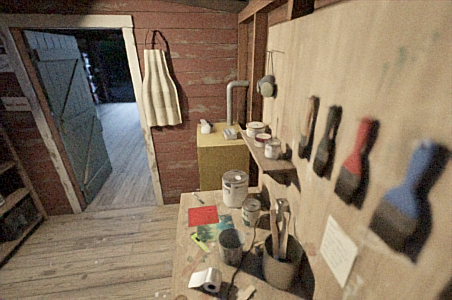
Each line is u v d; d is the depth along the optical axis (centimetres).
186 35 193.8
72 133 245.7
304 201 83.5
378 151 46.6
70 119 241.4
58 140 224.1
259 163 92.0
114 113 679.5
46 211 252.2
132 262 198.1
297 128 85.4
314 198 75.6
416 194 38.8
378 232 44.7
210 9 187.8
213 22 192.4
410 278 41.1
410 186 37.4
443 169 34.2
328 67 62.5
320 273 74.9
